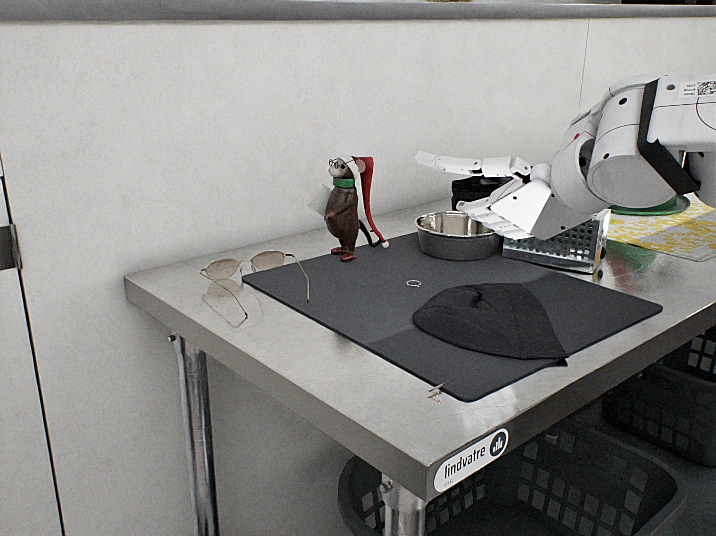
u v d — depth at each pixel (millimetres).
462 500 1489
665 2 1995
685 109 576
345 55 1169
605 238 1007
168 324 917
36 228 910
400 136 1302
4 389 937
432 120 1347
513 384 705
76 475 1040
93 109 919
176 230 1044
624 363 778
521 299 882
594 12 1595
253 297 920
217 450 1205
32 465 991
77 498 1051
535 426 681
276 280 972
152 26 943
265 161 1117
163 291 940
